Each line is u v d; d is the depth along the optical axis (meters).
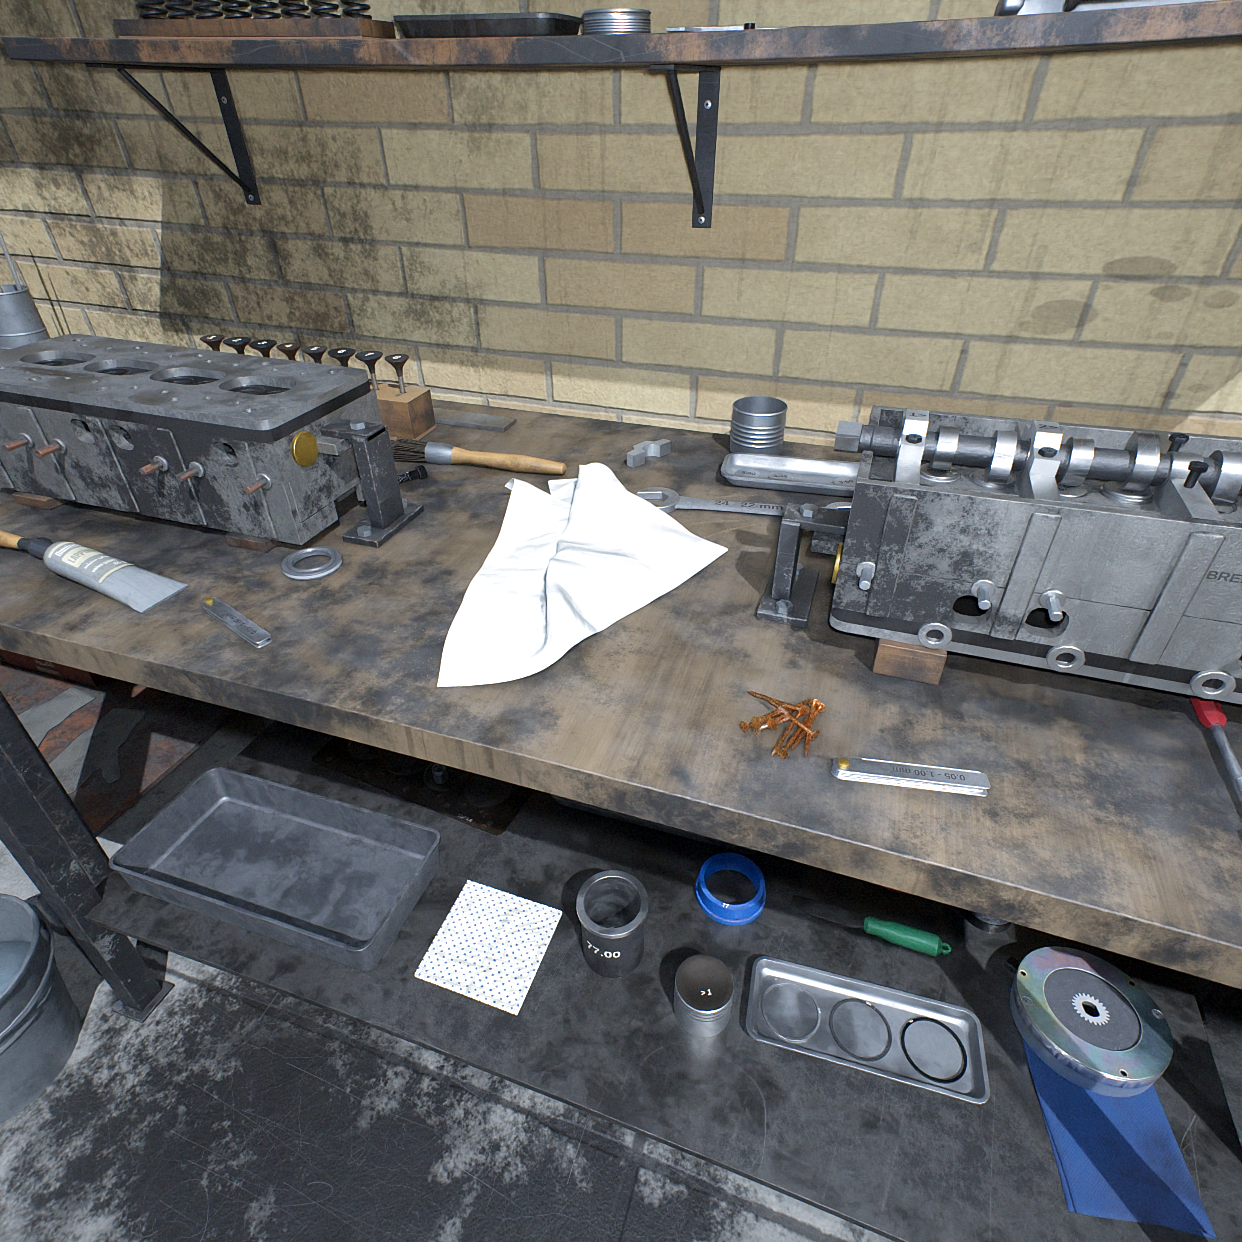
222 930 1.101
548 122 0.912
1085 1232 0.814
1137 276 0.807
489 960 1.054
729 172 0.876
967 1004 1.004
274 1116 1.138
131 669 0.639
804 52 0.621
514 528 0.790
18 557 0.761
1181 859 0.457
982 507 0.507
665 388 1.044
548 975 1.037
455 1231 1.024
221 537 0.794
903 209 0.841
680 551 0.750
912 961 1.051
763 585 0.709
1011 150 0.784
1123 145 0.756
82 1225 1.043
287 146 1.038
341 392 0.768
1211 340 0.817
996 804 0.491
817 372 0.965
